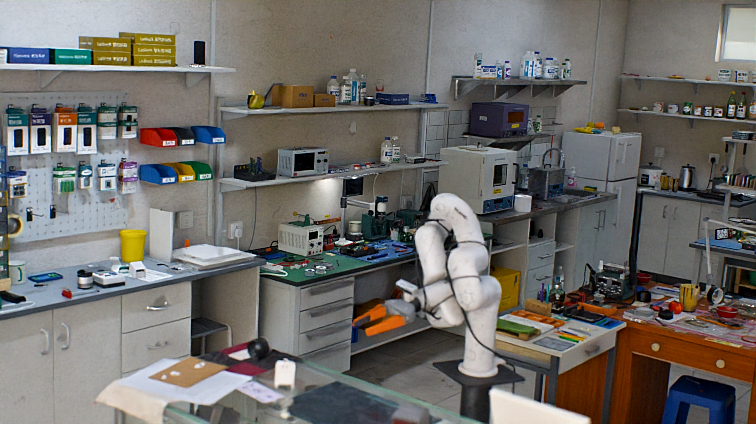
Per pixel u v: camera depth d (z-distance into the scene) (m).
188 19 4.525
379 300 5.828
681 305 4.263
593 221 7.113
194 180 4.493
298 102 4.903
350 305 4.852
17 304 3.595
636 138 7.666
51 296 3.726
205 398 2.575
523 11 6.973
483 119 6.513
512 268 6.476
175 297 4.140
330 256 5.062
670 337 4.029
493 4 6.635
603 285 4.514
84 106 4.114
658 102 8.235
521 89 6.887
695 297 4.306
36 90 3.951
